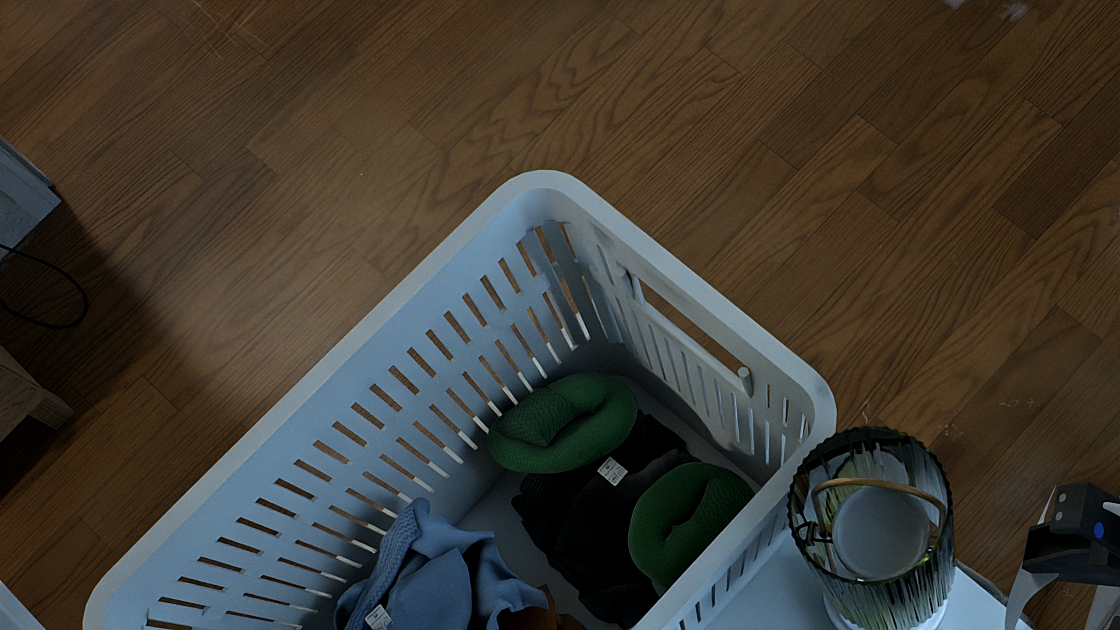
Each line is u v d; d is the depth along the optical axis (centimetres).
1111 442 172.8
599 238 76.4
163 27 191.4
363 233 181.8
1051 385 175.0
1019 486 171.3
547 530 85.1
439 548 78.1
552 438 82.8
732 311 72.9
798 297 178.6
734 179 183.4
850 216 181.8
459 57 189.1
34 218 181.8
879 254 180.2
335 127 186.3
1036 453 172.5
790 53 188.7
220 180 184.3
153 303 179.4
